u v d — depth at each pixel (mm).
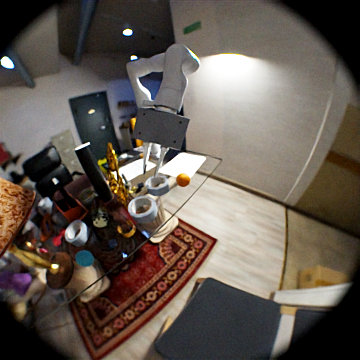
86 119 2073
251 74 591
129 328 282
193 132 1534
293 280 316
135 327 296
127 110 2883
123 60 1889
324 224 496
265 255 625
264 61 420
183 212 1277
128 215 1299
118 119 2798
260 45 333
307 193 674
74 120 1831
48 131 1405
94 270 600
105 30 698
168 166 707
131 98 2782
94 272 581
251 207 1143
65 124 1690
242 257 697
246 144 1091
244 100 821
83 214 410
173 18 476
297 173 726
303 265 357
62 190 319
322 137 371
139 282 633
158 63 214
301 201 762
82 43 638
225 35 434
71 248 830
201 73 912
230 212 1161
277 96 551
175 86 200
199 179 1770
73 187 626
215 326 155
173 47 139
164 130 256
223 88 888
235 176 1423
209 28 443
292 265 420
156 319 365
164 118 243
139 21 700
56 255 205
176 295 532
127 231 1102
